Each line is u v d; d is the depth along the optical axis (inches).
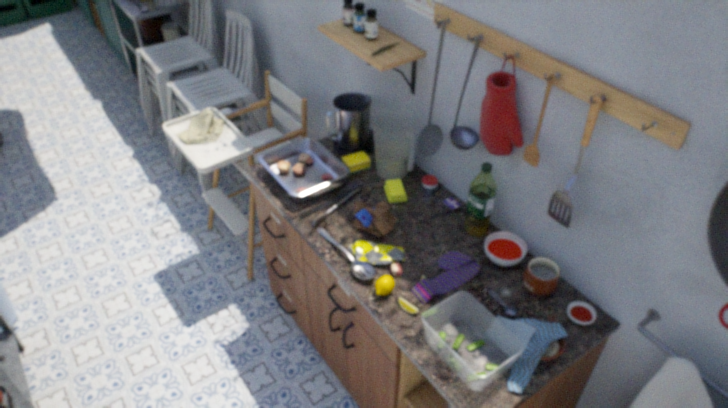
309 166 91.05
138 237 126.63
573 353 64.24
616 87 55.31
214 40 135.02
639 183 57.63
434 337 65.98
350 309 75.03
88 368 100.93
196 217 131.70
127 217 131.72
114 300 112.89
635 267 62.33
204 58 135.34
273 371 100.58
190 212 133.04
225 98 120.77
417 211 82.84
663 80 51.12
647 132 53.79
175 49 140.15
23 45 202.39
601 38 54.73
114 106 169.66
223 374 100.10
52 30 212.13
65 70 187.46
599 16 53.97
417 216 82.01
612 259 64.69
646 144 55.18
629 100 54.06
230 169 145.68
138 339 105.74
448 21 70.73
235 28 123.47
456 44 72.45
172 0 146.53
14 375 93.53
